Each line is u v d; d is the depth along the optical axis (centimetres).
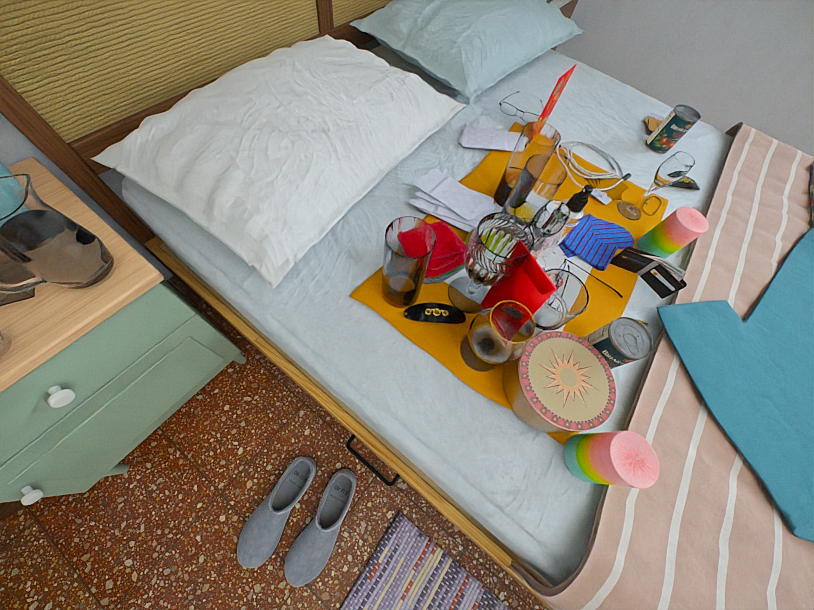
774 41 120.9
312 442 90.8
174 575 74.5
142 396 64.9
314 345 52.2
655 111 96.6
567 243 65.6
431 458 47.7
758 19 119.7
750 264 67.8
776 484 46.3
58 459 57.0
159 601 72.2
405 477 62.3
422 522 85.0
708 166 86.7
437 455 48.2
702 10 126.6
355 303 55.5
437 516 86.0
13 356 41.5
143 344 57.4
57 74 51.7
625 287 63.3
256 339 71.5
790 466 47.6
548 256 64.7
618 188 75.3
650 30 139.4
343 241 61.2
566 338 48.7
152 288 51.9
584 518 44.4
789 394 53.2
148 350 59.8
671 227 60.9
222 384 95.1
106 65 55.7
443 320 53.3
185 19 60.6
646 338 46.9
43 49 48.9
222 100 54.0
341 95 58.0
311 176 51.4
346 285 56.9
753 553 42.2
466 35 77.7
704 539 42.8
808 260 68.9
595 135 87.7
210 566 76.0
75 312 45.0
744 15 121.1
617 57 152.3
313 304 54.7
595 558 39.5
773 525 44.3
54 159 56.5
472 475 46.2
